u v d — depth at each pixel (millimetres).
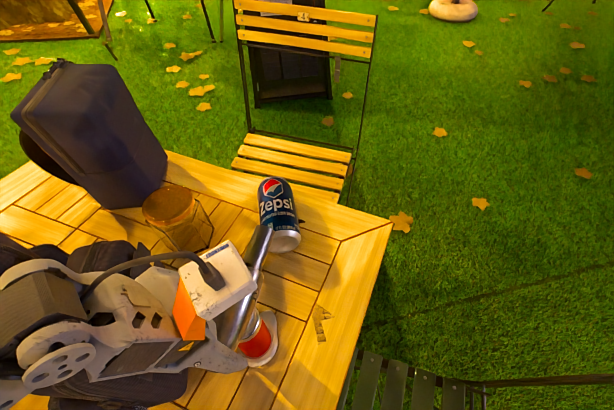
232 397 360
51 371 142
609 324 1144
